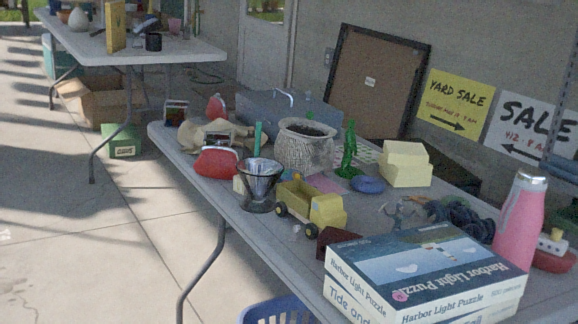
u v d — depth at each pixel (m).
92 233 2.484
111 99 3.637
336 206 1.100
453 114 2.962
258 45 4.875
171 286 2.151
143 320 1.949
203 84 5.193
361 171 1.458
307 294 0.950
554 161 2.127
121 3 2.678
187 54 2.785
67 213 2.642
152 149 3.515
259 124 1.386
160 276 2.208
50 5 3.642
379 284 0.815
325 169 1.353
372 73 3.494
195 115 4.261
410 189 1.379
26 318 1.913
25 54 5.843
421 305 0.778
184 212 2.739
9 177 2.970
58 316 1.935
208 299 2.090
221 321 1.975
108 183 2.991
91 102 3.687
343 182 1.390
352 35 3.676
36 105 4.203
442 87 3.035
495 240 0.995
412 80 3.196
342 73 3.755
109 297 2.057
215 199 1.276
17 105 4.168
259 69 4.914
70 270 2.202
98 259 2.290
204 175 1.351
